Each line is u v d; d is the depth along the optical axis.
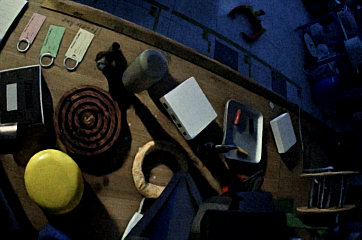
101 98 0.378
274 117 0.669
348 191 1.065
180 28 1.680
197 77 0.527
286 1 3.089
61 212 0.268
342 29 2.248
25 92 0.301
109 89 0.405
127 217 0.373
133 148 0.410
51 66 0.346
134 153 0.409
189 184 0.142
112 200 0.366
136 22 1.473
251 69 2.063
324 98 2.626
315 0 3.588
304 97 2.610
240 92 0.600
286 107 0.719
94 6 1.309
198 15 1.824
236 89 0.594
